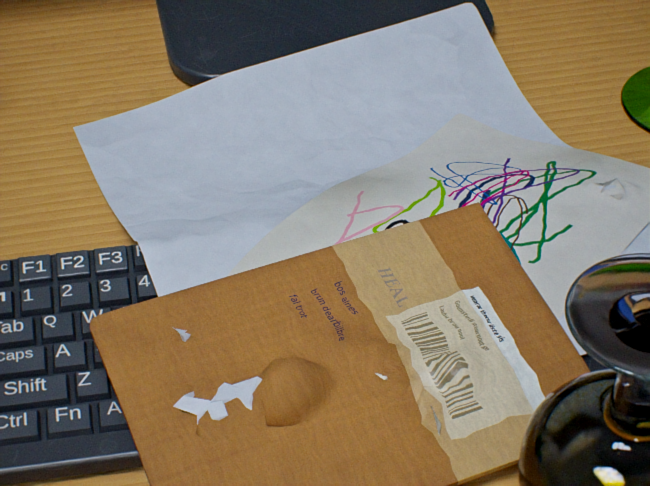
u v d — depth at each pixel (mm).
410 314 761
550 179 837
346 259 785
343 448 712
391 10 967
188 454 709
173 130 902
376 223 808
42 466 711
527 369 739
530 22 981
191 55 935
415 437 717
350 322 757
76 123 911
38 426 722
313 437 715
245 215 823
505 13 988
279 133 900
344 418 721
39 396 733
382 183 838
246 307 763
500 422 722
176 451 710
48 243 836
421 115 912
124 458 715
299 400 715
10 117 915
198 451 710
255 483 701
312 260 785
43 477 714
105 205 858
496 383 734
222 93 916
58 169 881
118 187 867
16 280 786
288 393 714
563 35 971
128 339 750
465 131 901
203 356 742
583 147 892
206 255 793
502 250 790
